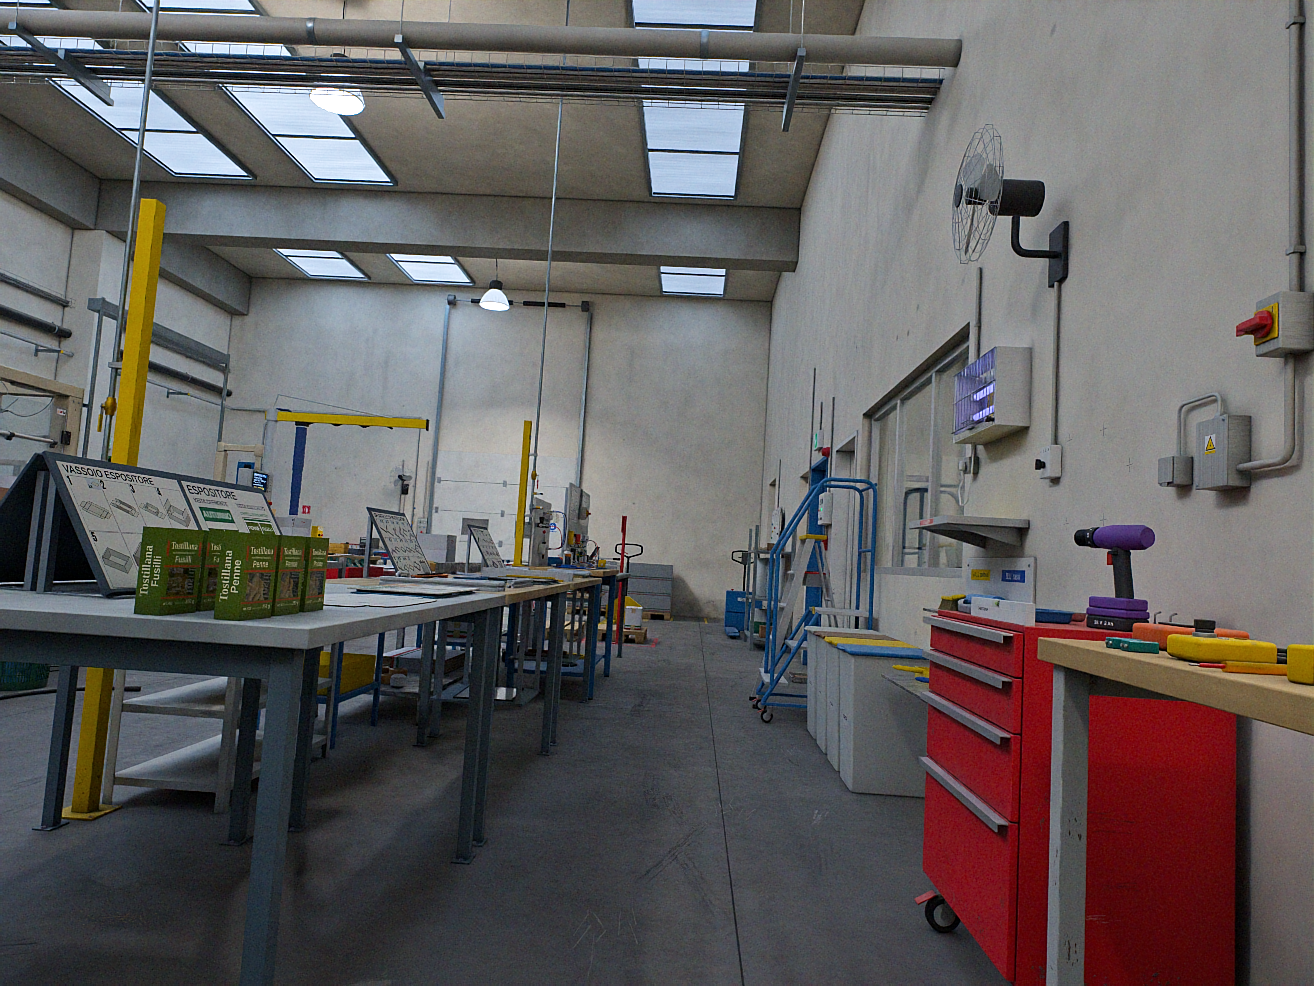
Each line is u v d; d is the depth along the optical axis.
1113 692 1.486
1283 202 1.865
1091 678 1.490
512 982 2.004
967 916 2.109
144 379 3.146
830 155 9.242
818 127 9.790
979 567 3.661
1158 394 2.329
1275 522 1.831
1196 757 1.864
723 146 10.355
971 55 4.251
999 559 3.428
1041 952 1.844
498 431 16.295
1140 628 1.454
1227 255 2.055
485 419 16.325
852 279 7.375
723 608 15.837
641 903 2.511
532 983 2.005
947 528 3.541
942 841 2.340
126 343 3.113
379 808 3.259
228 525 2.353
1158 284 2.362
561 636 4.569
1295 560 1.764
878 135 6.570
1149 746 1.870
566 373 16.336
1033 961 1.843
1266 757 1.817
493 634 2.988
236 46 8.871
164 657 1.466
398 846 2.861
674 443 16.135
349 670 4.337
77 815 2.948
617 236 12.083
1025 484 3.234
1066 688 1.480
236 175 12.026
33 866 2.508
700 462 16.084
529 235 12.138
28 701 4.810
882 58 4.478
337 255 15.168
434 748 4.284
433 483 16.160
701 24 8.024
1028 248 3.342
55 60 4.900
